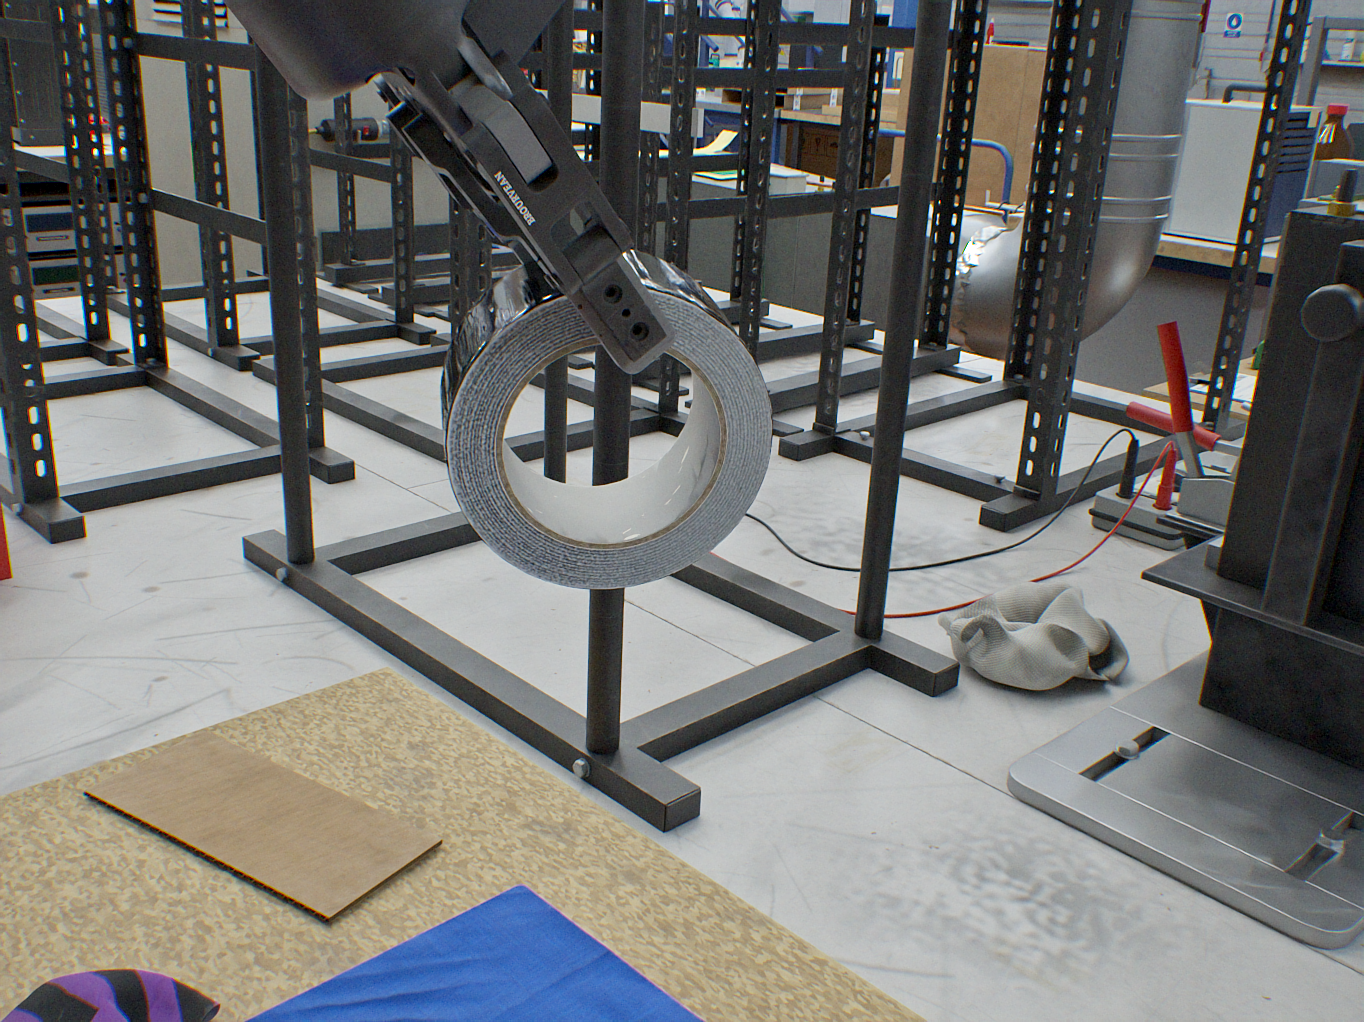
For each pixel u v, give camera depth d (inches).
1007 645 38.83
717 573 44.29
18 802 30.19
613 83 27.51
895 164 185.68
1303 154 130.01
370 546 45.06
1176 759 34.91
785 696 37.48
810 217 117.04
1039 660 38.33
